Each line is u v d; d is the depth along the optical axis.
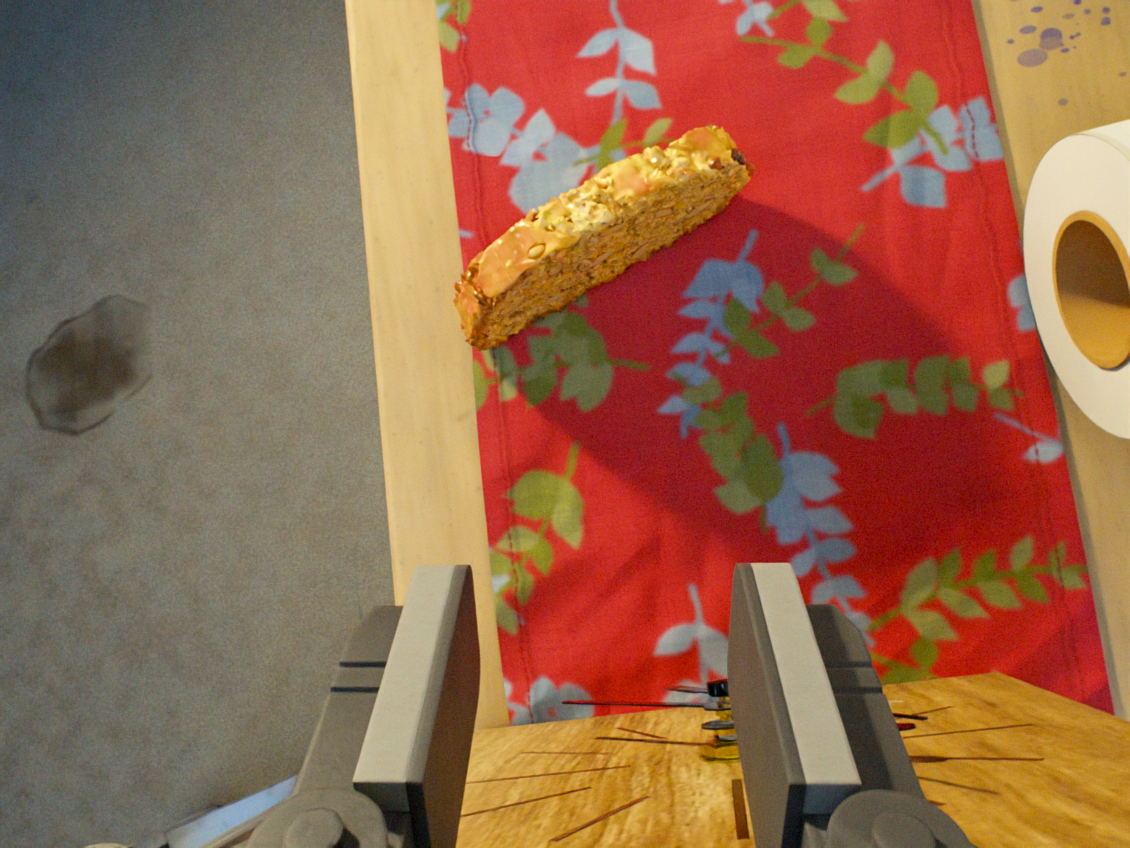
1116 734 0.175
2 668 1.255
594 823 0.160
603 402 0.300
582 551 0.294
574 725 0.274
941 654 0.273
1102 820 0.127
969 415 0.282
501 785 0.202
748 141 0.305
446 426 0.308
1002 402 0.281
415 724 0.092
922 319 0.288
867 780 0.089
